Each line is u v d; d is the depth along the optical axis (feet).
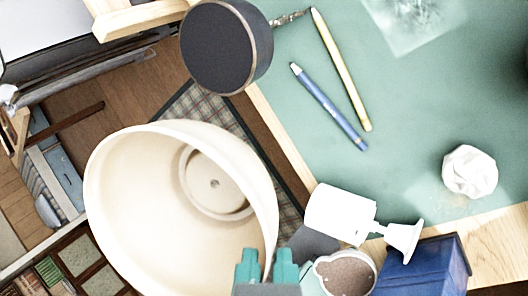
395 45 1.094
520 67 0.861
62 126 6.466
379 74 1.180
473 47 0.933
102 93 7.111
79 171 10.205
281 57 1.386
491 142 1.027
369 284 1.495
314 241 2.518
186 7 1.966
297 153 1.574
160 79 5.740
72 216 9.557
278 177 5.175
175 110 5.844
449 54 0.994
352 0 1.105
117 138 0.771
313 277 2.145
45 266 10.322
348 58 1.222
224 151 0.712
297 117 1.481
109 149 0.809
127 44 4.101
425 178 1.250
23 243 10.639
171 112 5.934
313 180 1.593
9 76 3.046
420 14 0.991
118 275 11.942
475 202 1.155
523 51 0.834
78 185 10.010
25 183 11.085
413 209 1.343
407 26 1.037
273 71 1.441
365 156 1.372
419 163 1.239
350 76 1.251
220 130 0.808
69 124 6.596
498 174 1.054
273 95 1.499
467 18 0.903
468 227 1.217
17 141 4.735
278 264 0.712
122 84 6.484
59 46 2.946
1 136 5.149
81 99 7.875
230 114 5.140
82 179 10.362
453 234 1.248
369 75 1.205
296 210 5.280
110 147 0.802
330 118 1.388
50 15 2.846
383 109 1.233
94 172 0.832
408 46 1.068
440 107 1.095
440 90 1.069
